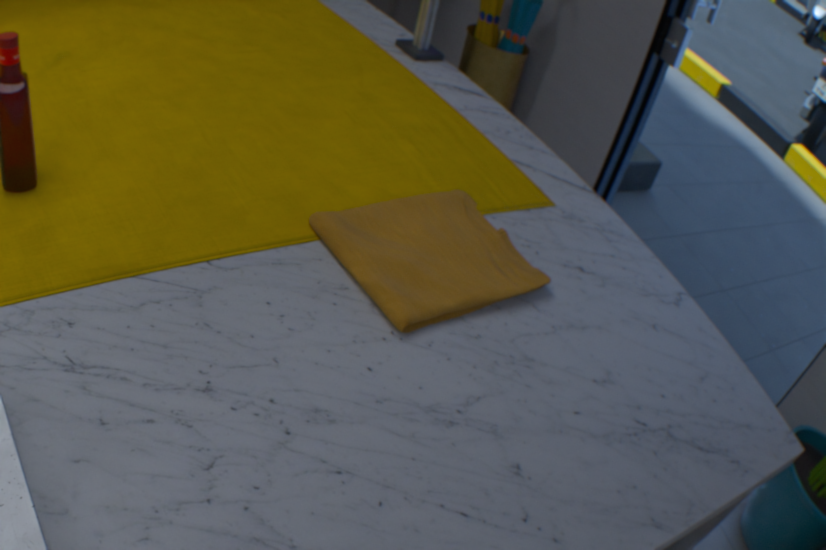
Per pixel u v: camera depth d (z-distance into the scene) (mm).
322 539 538
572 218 778
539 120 2256
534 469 569
